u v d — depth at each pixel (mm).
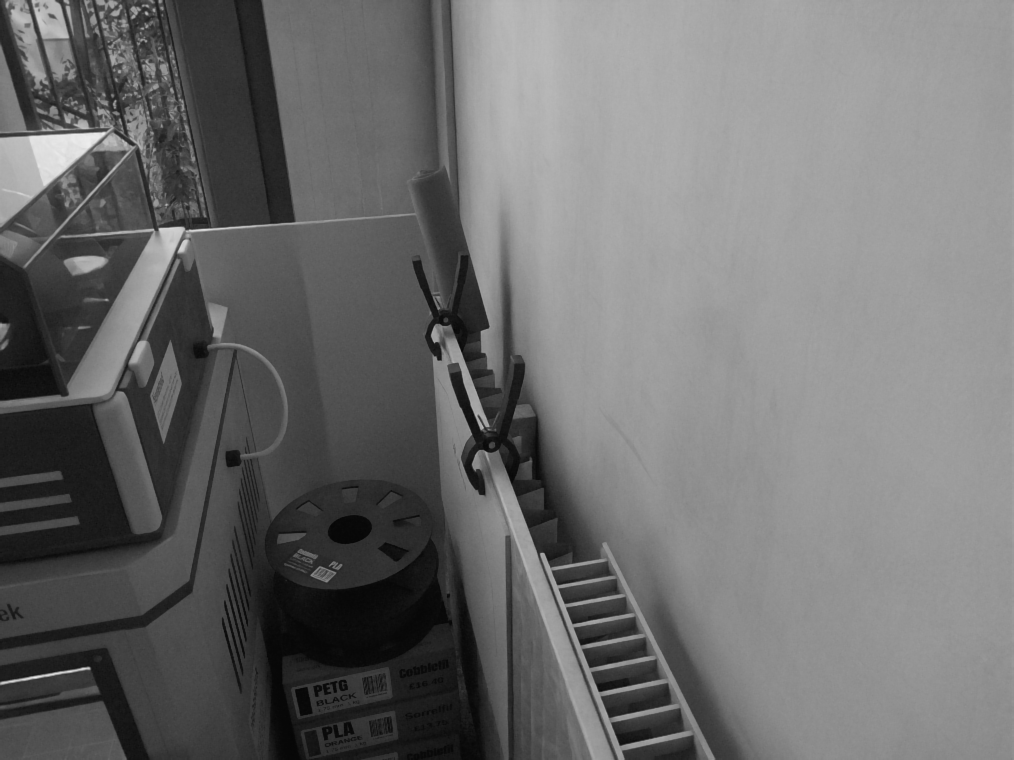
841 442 316
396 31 1228
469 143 1098
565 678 463
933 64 245
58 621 562
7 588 539
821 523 337
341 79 1243
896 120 264
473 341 1023
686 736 429
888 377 283
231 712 703
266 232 944
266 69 1266
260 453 839
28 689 647
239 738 724
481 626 813
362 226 967
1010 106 219
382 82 1259
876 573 303
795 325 339
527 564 549
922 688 285
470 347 956
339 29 1209
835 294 308
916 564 280
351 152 1301
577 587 533
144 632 584
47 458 521
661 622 552
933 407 262
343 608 898
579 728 438
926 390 265
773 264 350
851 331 301
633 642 491
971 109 232
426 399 1159
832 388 318
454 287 866
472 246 1178
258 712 839
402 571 950
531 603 541
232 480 851
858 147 284
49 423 510
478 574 786
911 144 258
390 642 940
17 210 514
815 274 320
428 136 1317
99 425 520
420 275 840
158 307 651
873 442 296
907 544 284
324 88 1244
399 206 1363
